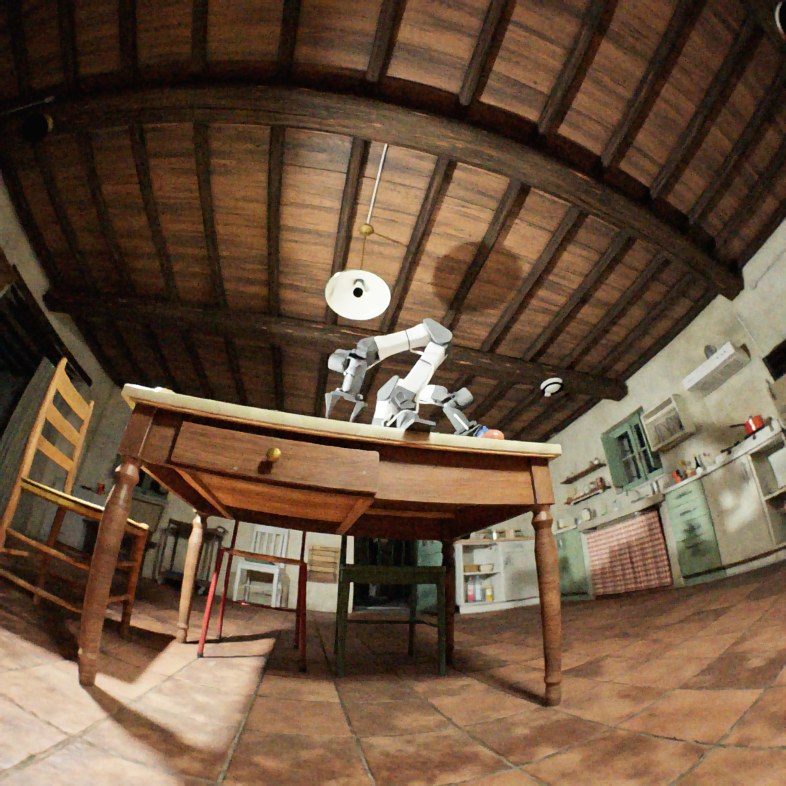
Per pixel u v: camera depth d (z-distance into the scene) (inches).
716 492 63.41
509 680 30.40
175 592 91.17
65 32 28.25
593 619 60.60
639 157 57.17
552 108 51.41
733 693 8.53
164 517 127.81
